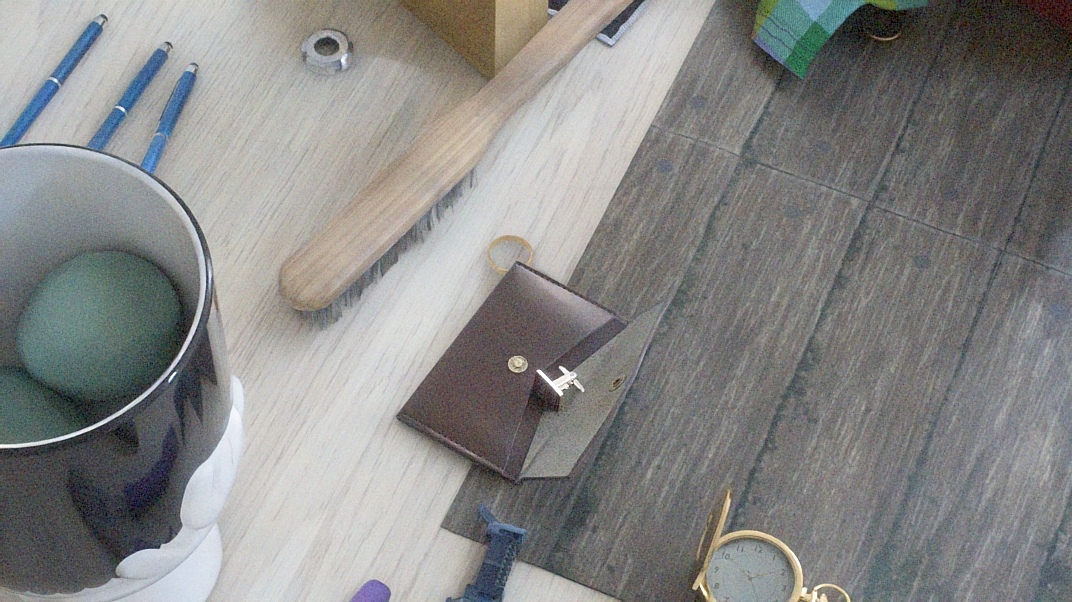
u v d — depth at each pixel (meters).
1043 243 1.068
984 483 0.991
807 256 1.061
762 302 1.045
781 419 1.008
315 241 1.018
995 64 1.132
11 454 0.753
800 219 1.073
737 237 1.066
